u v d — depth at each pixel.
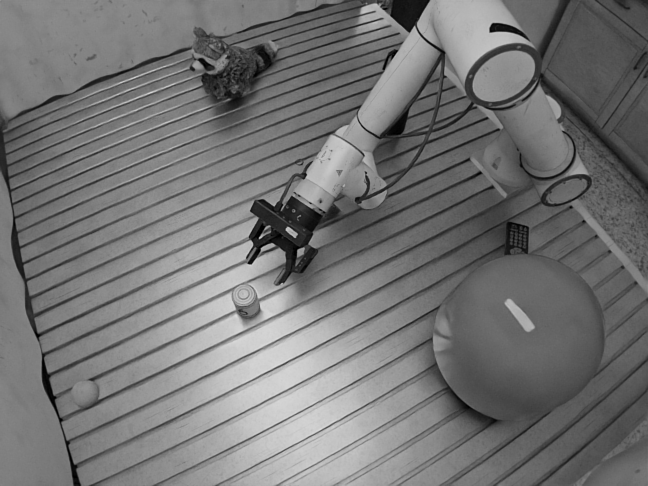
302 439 0.802
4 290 0.848
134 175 1.103
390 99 0.824
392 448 0.795
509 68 0.572
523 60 0.561
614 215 2.095
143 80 1.287
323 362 0.876
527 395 0.643
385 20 1.452
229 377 0.858
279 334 0.904
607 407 0.825
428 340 0.908
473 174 1.119
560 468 0.769
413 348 0.893
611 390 0.854
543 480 0.765
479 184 1.103
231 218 1.041
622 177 2.223
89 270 0.976
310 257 0.850
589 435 0.798
